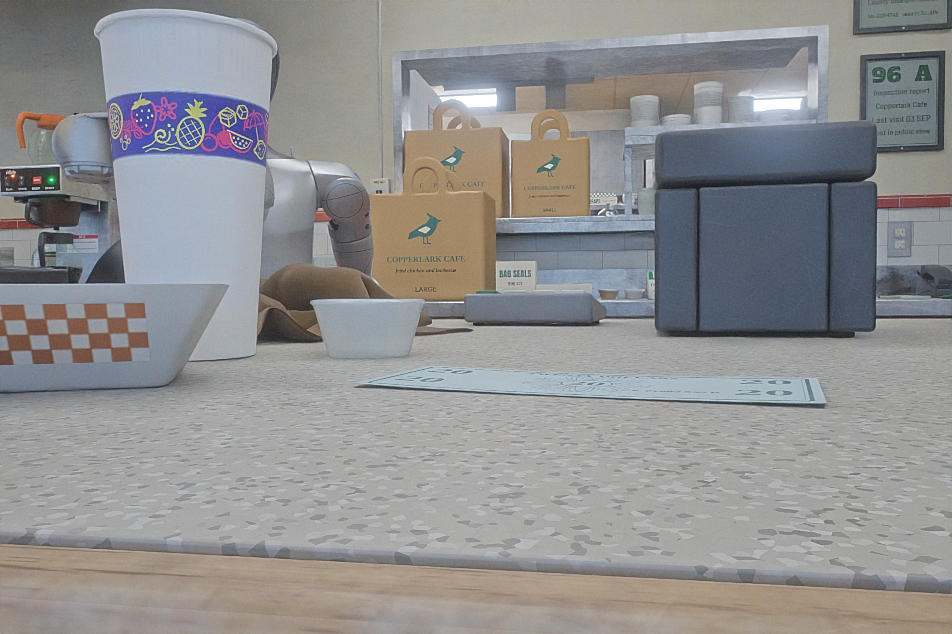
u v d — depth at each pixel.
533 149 2.609
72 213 2.484
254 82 0.393
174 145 0.371
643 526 0.114
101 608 0.091
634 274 2.592
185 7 2.856
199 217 0.378
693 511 0.121
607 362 0.363
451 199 2.176
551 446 0.171
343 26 2.759
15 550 0.105
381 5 2.733
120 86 0.374
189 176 0.374
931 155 2.457
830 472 0.145
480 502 0.127
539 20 2.644
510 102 3.099
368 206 1.154
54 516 0.121
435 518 0.118
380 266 2.217
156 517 0.120
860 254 0.513
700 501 0.127
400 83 2.731
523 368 0.339
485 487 0.137
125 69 0.371
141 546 0.110
